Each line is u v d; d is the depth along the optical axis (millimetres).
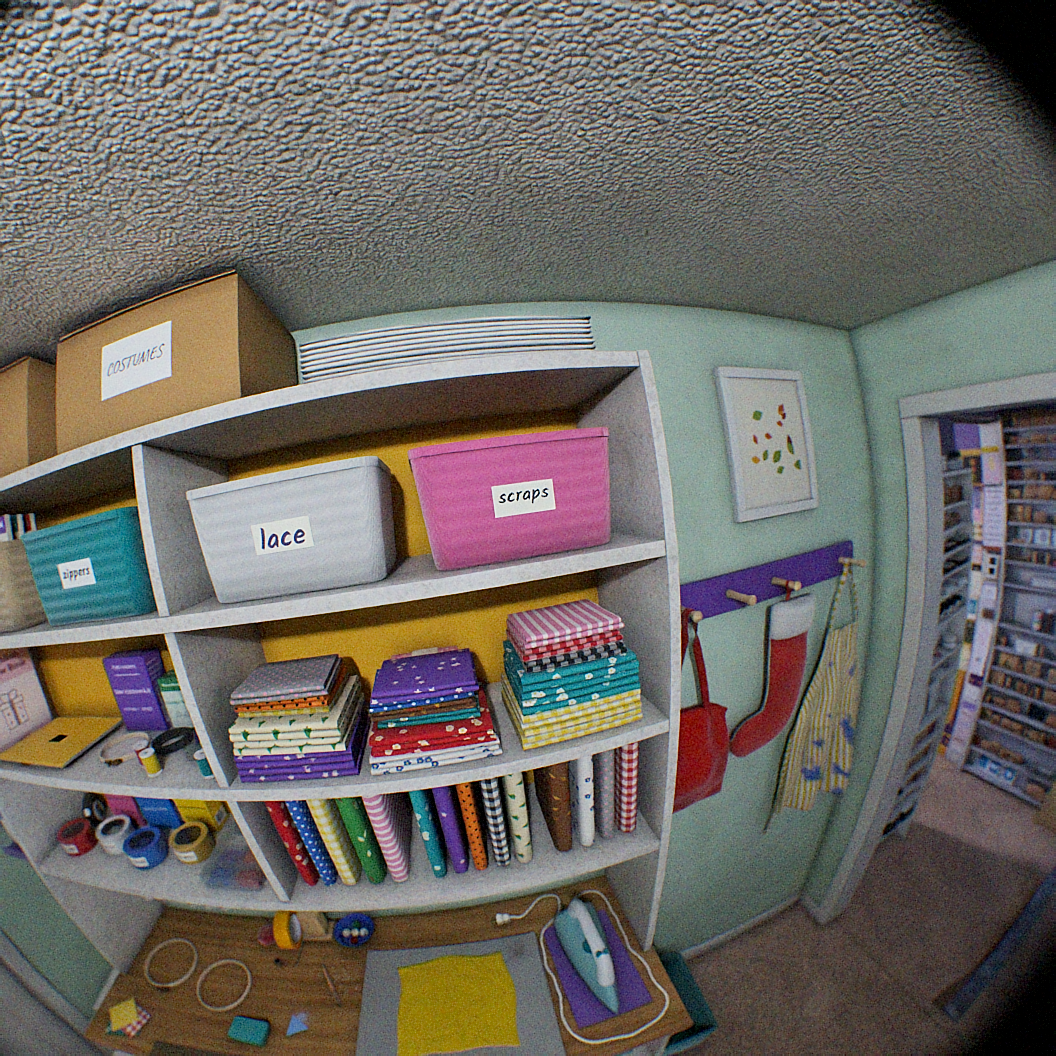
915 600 726
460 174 343
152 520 434
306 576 485
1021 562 919
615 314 728
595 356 465
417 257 509
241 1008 480
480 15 148
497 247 507
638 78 204
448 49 179
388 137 273
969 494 854
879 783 789
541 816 684
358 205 370
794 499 800
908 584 749
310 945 693
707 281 619
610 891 798
